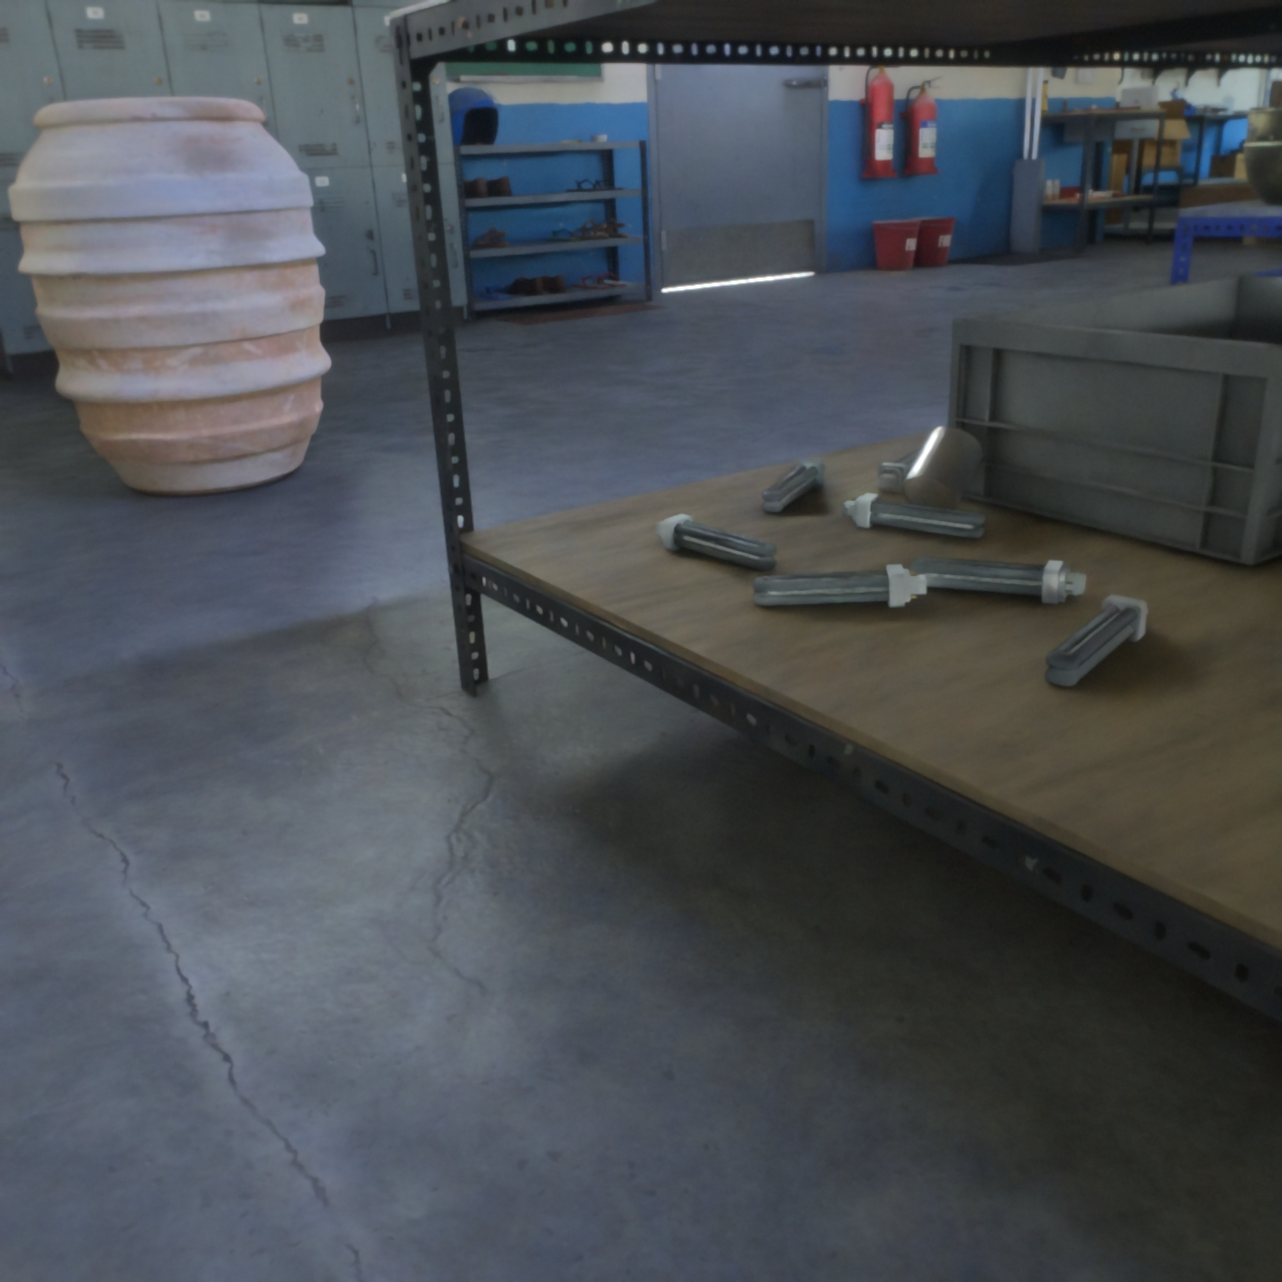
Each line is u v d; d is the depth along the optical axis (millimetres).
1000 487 1426
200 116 2239
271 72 4358
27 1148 806
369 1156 786
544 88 5471
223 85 4279
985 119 7120
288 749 1357
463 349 4432
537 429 2989
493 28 1064
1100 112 6979
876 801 891
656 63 1407
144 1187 770
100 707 1491
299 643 1669
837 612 1127
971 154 7136
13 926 1052
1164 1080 818
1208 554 1212
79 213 2183
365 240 4729
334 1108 828
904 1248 702
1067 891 758
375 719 1423
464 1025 903
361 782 1275
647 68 5743
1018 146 7345
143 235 2203
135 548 2149
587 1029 893
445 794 1242
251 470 2494
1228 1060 833
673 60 1418
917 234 6679
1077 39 1586
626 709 1418
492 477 2536
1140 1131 777
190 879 1111
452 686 1505
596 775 1267
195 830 1195
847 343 4145
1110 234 8159
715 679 1028
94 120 2188
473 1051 876
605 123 5698
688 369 3767
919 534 1348
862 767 895
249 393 2395
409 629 1702
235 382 2351
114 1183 774
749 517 1443
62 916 1063
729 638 1078
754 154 6239
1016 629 1068
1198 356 1169
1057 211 7719
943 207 7127
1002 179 7346
